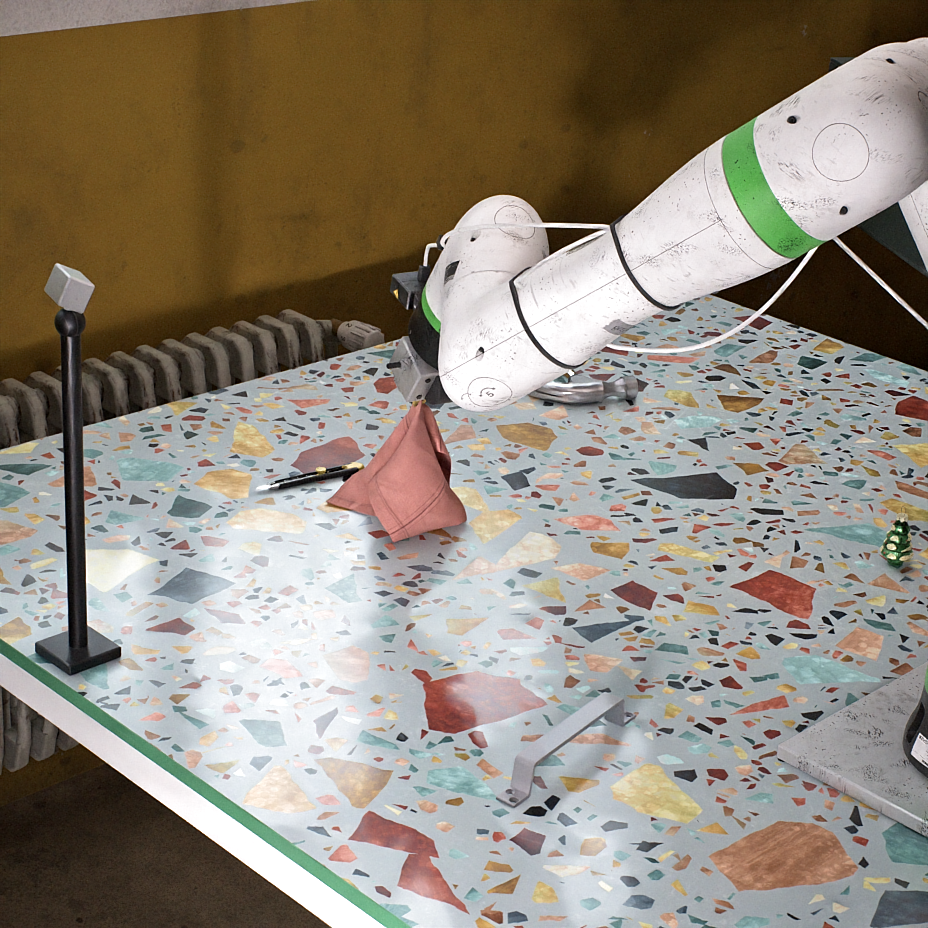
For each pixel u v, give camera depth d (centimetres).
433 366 206.1
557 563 214.7
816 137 162.6
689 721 186.1
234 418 246.0
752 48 387.7
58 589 202.3
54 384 277.2
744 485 236.8
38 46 273.2
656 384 265.6
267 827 166.4
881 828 171.7
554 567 213.8
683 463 241.8
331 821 167.5
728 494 234.2
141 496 223.7
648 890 161.3
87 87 281.0
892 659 199.6
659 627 202.7
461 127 337.3
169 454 234.8
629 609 205.9
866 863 166.8
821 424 256.1
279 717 182.2
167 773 178.0
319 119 313.9
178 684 186.5
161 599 201.7
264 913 293.3
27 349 288.6
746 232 168.2
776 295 178.8
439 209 340.1
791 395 264.9
